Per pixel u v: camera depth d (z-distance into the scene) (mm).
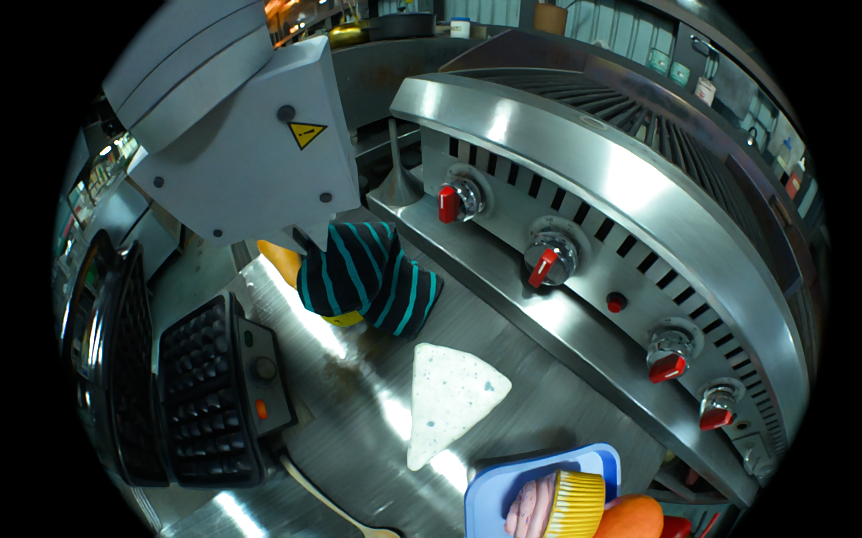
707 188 146
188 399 153
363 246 197
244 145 60
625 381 225
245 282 308
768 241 106
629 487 144
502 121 170
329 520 142
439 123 202
